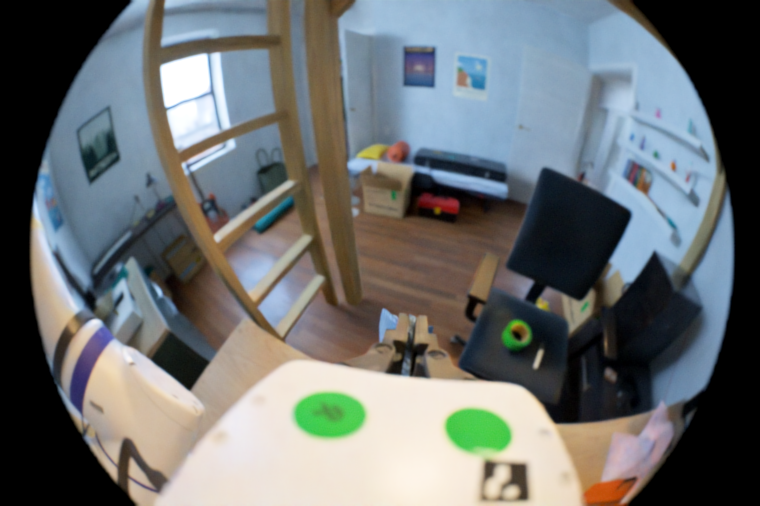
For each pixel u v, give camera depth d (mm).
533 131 1846
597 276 562
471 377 80
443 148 2607
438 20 1472
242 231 595
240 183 2279
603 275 1052
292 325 966
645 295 340
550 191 576
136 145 858
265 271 1622
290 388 53
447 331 1230
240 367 385
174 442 94
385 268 1640
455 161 2072
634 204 793
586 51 866
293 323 972
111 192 735
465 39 1545
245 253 1793
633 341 355
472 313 839
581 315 977
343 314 1340
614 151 2220
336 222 960
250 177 2401
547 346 656
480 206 2346
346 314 1340
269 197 701
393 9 1504
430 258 1713
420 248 1805
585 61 974
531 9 871
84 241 493
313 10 372
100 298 380
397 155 2269
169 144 282
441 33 1590
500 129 2129
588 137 1517
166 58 158
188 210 389
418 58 1917
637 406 228
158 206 1072
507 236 1920
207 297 1388
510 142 2172
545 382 541
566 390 596
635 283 413
